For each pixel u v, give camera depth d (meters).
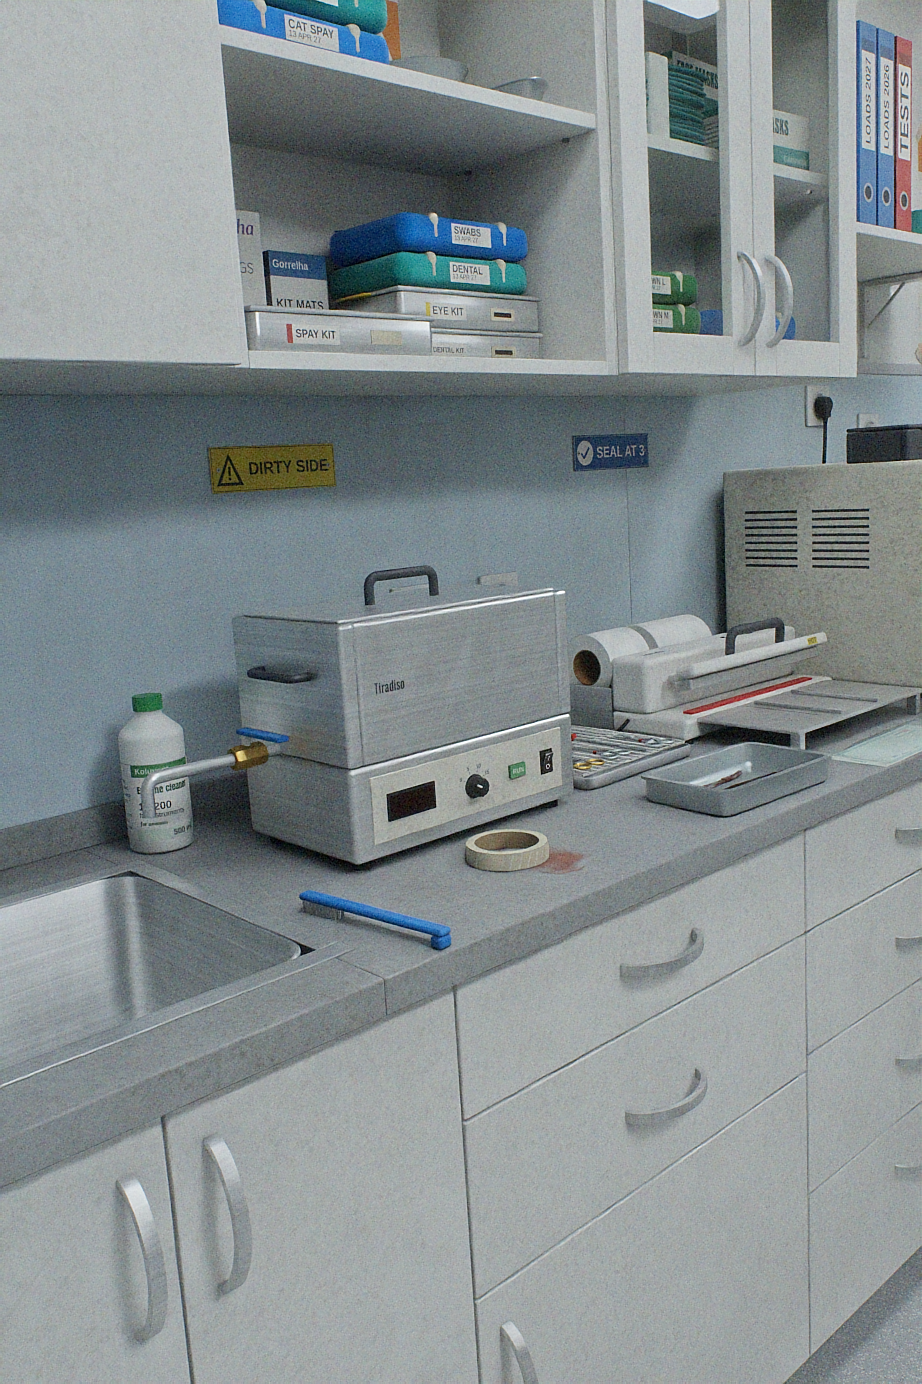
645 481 2.130
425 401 1.766
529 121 1.483
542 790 1.456
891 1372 1.719
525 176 1.635
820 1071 1.574
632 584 2.130
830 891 1.550
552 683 1.453
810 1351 1.624
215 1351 0.949
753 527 2.197
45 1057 0.899
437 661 1.322
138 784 1.382
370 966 1.037
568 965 1.204
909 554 1.983
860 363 2.589
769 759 1.603
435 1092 1.092
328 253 1.614
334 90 1.322
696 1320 1.422
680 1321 1.399
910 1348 1.763
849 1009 1.613
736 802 1.408
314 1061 0.992
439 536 1.807
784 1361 1.575
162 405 1.477
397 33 1.566
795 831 1.441
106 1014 1.328
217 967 1.213
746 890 1.415
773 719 1.737
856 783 1.532
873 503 2.016
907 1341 1.777
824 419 2.470
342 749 1.255
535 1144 1.194
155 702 1.391
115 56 1.068
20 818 1.400
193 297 1.141
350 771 1.256
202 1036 0.923
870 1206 1.706
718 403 2.257
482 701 1.375
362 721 1.258
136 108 1.086
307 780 1.314
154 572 1.490
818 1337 1.634
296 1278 0.999
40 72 1.024
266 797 1.383
